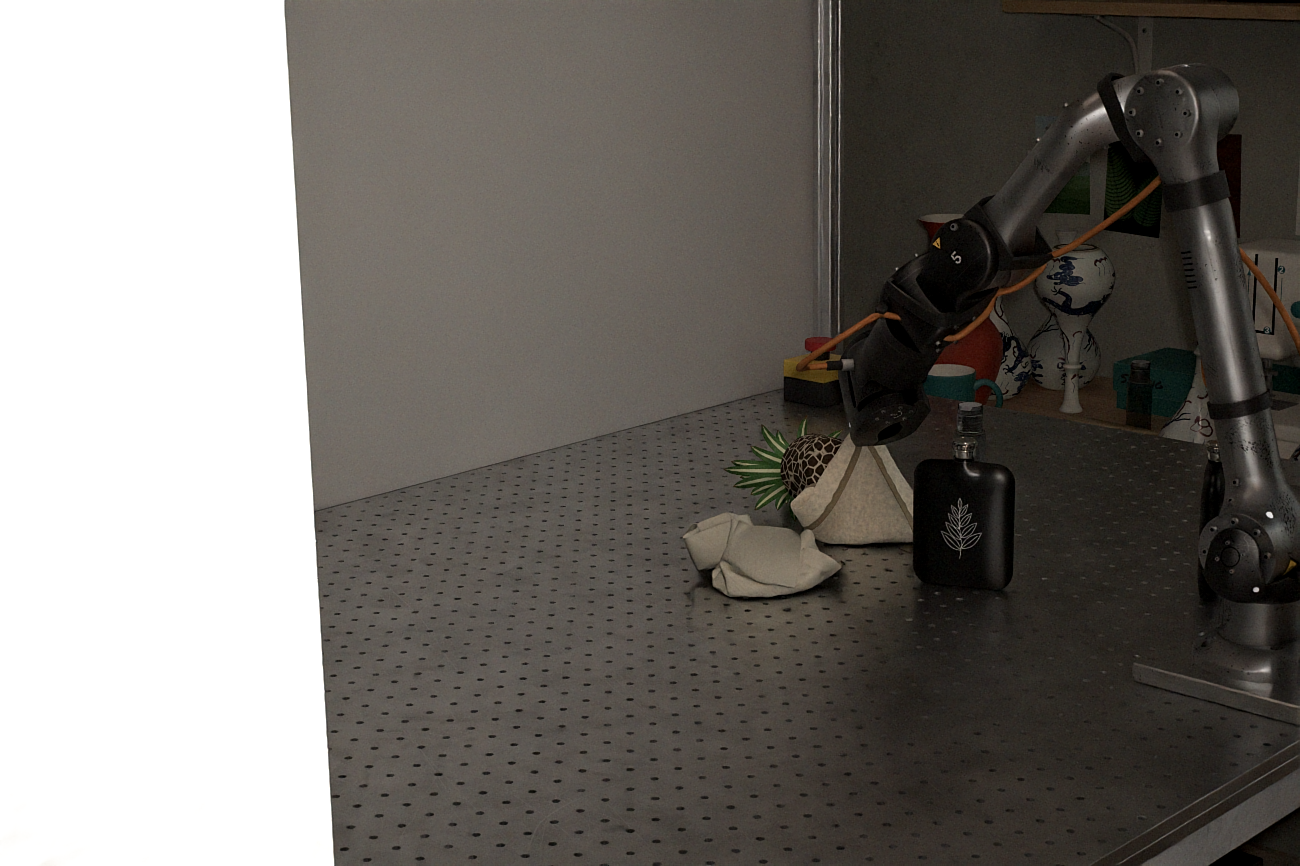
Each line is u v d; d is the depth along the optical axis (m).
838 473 2.070
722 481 2.340
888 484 2.060
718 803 1.502
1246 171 3.041
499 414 2.423
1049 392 3.174
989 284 1.791
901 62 3.459
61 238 0.206
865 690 1.712
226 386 0.222
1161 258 3.169
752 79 2.646
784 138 2.708
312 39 2.155
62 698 0.214
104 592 0.216
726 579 1.942
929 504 1.952
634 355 2.570
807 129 2.738
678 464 2.414
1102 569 2.009
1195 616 1.873
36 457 0.208
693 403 2.660
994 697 1.692
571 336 2.487
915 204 3.491
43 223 0.204
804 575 1.955
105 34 0.206
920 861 1.406
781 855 1.419
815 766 1.564
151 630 0.220
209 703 0.227
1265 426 1.667
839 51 2.715
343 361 2.248
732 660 1.786
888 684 1.724
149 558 0.219
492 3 2.321
